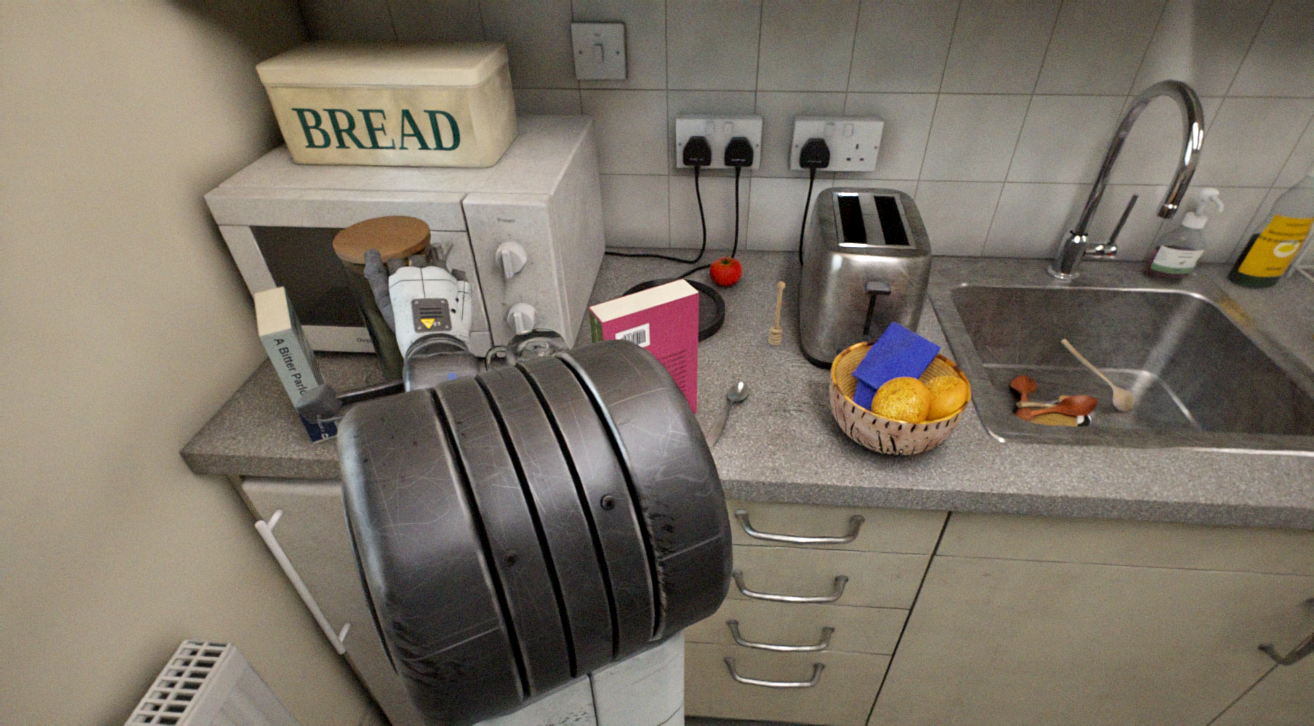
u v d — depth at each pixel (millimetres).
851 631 1099
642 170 1210
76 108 717
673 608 188
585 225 1076
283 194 867
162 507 851
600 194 1195
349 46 953
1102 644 1069
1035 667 1128
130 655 813
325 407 545
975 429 894
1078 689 1164
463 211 862
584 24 1054
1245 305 1128
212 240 916
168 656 870
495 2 1052
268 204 868
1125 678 1129
